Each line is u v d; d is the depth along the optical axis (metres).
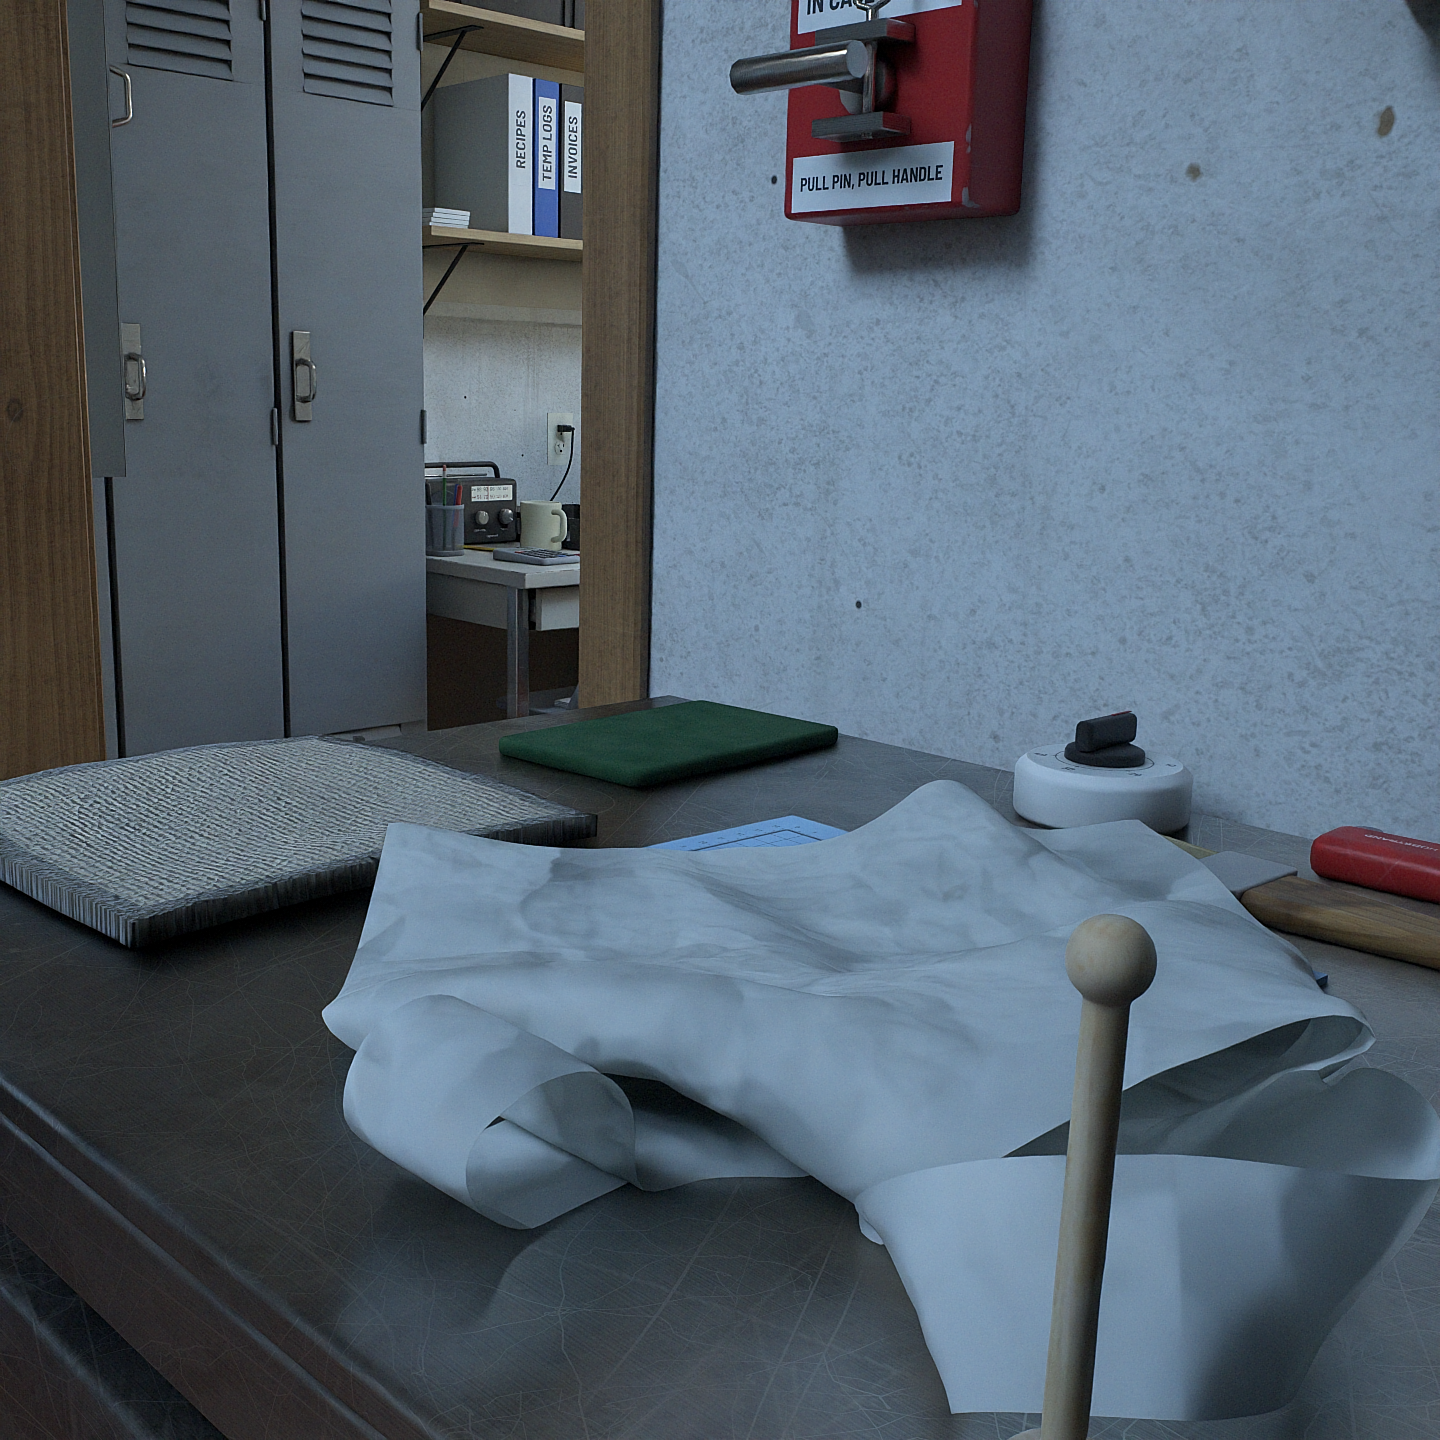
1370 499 0.669
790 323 0.885
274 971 0.499
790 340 0.887
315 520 2.856
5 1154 0.424
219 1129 0.394
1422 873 0.595
